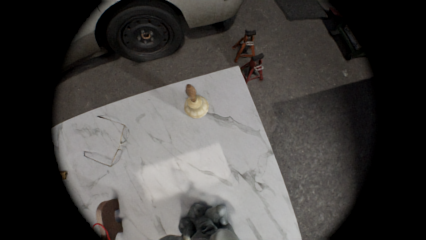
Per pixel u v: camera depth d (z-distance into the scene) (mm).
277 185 431
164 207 408
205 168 436
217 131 462
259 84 1315
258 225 403
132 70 1313
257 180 433
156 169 431
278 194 425
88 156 431
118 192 411
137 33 1062
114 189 413
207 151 447
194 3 909
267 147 455
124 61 1333
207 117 471
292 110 1270
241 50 1248
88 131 449
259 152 451
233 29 1445
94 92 1256
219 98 486
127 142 446
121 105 472
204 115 472
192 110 440
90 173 419
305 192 1118
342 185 1133
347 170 1163
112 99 1246
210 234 303
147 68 1320
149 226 393
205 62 1348
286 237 395
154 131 456
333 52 1436
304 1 1609
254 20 1484
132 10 823
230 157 445
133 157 436
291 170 1156
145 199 411
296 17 1525
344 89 1339
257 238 394
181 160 439
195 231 353
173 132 457
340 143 1216
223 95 489
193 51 1372
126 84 1280
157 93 484
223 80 501
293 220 407
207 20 1115
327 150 1199
